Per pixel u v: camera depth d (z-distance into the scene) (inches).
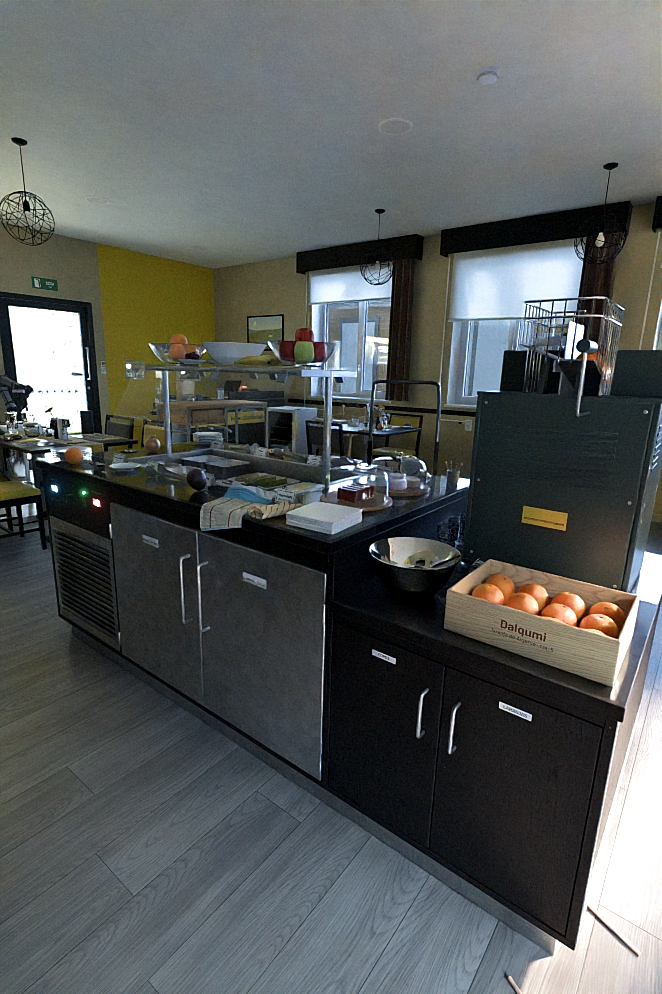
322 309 279.50
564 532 55.03
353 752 55.94
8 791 63.23
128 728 74.78
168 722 76.27
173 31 92.90
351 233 225.36
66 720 76.10
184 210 198.83
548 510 55.63
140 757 69.30
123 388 280.34
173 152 145.33
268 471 97.86
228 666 67.04
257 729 65.57
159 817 60.16
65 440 152.29
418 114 120.27
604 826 49.77
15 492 137.65
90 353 263.28
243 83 109.21
